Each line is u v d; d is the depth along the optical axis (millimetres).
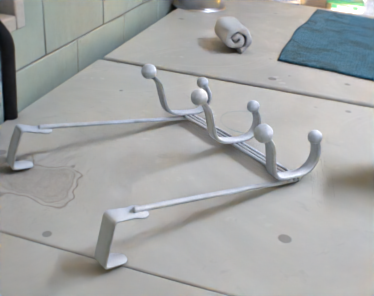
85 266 423
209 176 566
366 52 1034
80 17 842
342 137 680
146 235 466
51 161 568
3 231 455
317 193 551
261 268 438
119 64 866
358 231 495
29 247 438
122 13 1009
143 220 485
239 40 954
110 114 688
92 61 922
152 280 415
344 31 1172
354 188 566
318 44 1057
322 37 1109
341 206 532
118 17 996
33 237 450
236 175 572
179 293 404
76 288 400
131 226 476
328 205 532
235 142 612
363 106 784
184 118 677
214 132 578
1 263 418
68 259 429
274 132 677
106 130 645
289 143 652
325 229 495
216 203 520
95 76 808
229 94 784
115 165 571
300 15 1296
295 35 1100
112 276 415
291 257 454
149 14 1161
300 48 1017
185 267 432
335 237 484
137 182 544
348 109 768
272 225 494
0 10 628
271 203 528
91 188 527
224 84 820
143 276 418
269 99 778
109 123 598
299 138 667
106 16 939
